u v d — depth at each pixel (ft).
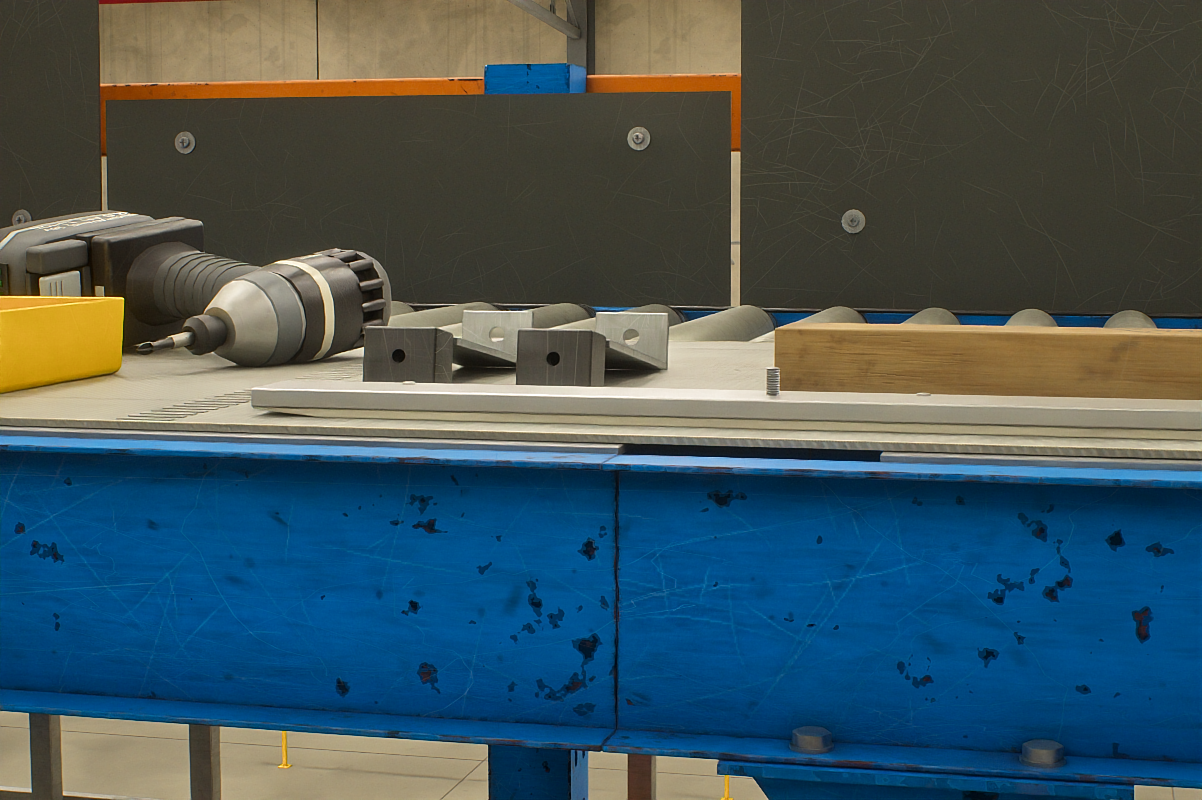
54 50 7.020
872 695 2.523
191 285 3.897
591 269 6.640
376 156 6.775
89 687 2.778
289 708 2.706
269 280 3.656
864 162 6.392
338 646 2.685
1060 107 6.230
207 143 6.908
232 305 3.598
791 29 6.409
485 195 6.702
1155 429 2.563
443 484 2.630
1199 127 6.136
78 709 2.697
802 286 6.475
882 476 2.413
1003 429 2.608
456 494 2.627
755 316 5.930
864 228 6.410
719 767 2.476
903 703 2.515
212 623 2.726
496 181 6.689
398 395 2.790
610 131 6.577
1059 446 2.484
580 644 2.606
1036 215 6.276
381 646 2.671
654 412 2.708
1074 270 6.263
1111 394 2.839
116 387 3.280
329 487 2.668
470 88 7.112
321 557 2.680
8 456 2.776
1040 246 6.282
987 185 6.305
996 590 2.475
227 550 2.711
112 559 2.752
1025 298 6.307
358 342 3.837
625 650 2.593
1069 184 6.244
